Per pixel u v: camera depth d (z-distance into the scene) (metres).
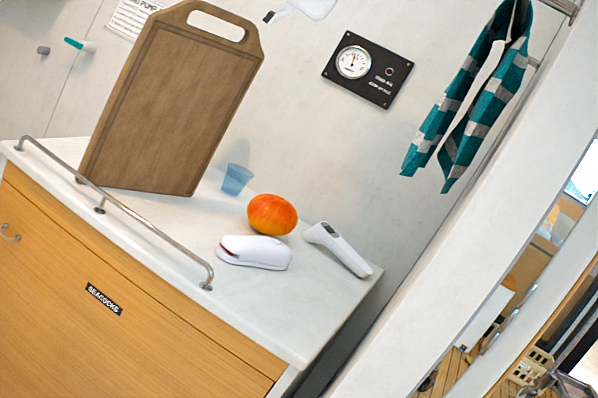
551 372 2.399
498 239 0.444
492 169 0.440
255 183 1.146
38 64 1.327
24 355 0.835
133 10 1.200
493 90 0.580
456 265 0.459
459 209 0.594
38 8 1.311
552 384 2.367
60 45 1.293
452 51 0.974
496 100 0.653
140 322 0.729
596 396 2.374
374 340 0.495
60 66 1.299
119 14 1.215
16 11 1.343
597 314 2.298
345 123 1.064
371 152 1.054
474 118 0.599
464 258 0.456
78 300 0.766
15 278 0.814
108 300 0.742
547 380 2.431
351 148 1.066
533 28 0.914
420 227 1.038
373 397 0.500
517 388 2.728
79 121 1.294
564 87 0.408
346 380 0.509
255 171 1.143
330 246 0.980
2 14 1.365
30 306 0.809
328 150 1.083
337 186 1.086
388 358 0.491
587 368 3.576
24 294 0.811
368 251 1.080
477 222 0.449
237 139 1.148
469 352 2.916
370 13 1.018
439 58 0.985
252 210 0.909
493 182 0.440
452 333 0.467
